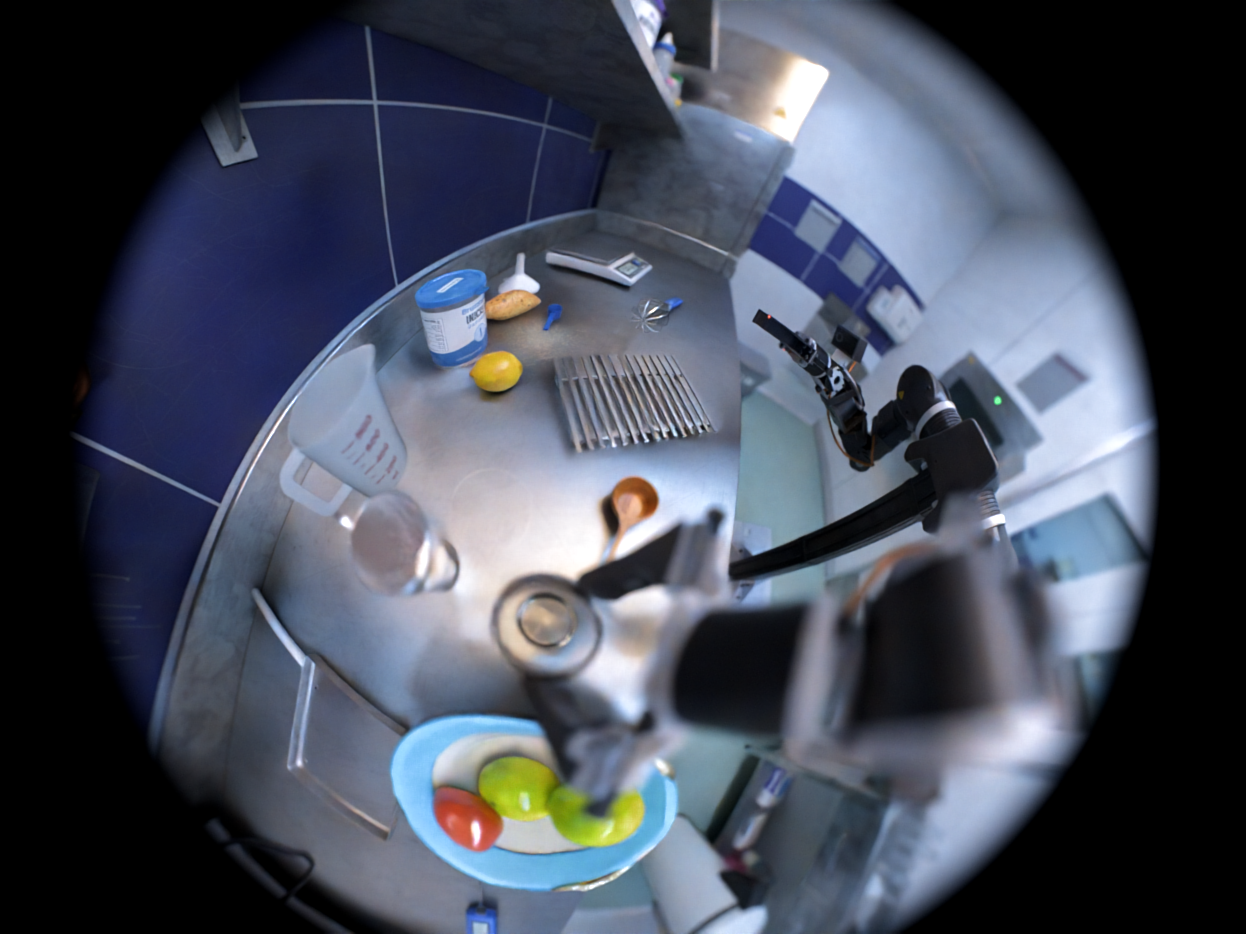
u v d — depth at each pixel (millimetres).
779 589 1256
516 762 115
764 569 591
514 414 331
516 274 439
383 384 303
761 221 928
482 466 291
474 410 321
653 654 84
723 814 459
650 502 301
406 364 329
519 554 259
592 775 55
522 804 72
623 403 378
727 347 531
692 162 457
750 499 1483
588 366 372
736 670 56
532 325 421
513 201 386
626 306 513
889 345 1072
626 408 375
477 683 183
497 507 275
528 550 263
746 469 1579
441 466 278
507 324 411
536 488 295
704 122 282
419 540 214
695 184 543
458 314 269
